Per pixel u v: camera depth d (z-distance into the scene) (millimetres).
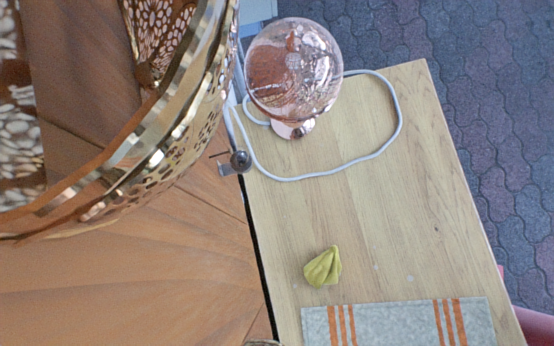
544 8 1943
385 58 1927
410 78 973
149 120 89
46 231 102
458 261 890
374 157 940
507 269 1730
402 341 859
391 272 889
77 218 103
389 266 892
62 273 122
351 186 928
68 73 158
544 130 1837
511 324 863
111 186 101
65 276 123
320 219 916
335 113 963
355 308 874
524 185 1794
